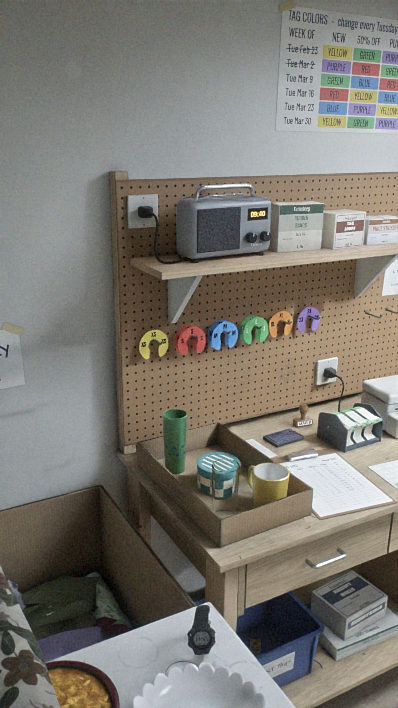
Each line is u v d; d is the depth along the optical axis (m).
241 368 2.005
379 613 2.192
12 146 1.543
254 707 1.054
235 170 1.850
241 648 1.223
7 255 1.612
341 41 1.891
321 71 1.888
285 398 2.130
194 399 1.954
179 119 1.724
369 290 2.168
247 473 1.793
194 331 1.830
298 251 1.827
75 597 1.773
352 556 1.681
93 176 1.658
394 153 2.114
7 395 1.720
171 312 1.795
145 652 1.211
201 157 1.787
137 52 1.619
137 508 1.926
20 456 1.791
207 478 1.665
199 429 1.907
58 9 1.503
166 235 1.748
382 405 2.040
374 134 2.051
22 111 1.530
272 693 1.126
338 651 2.088
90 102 1.600
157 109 1.687
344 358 2.206
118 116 1.643
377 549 1.724
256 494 1.598
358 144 2.033
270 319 2.003
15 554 1.815
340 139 1.994
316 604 2.199
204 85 1.730
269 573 1.547
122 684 1.141
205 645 1.187
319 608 2.189
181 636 1.250
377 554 1.730
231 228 1.664
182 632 1.260
